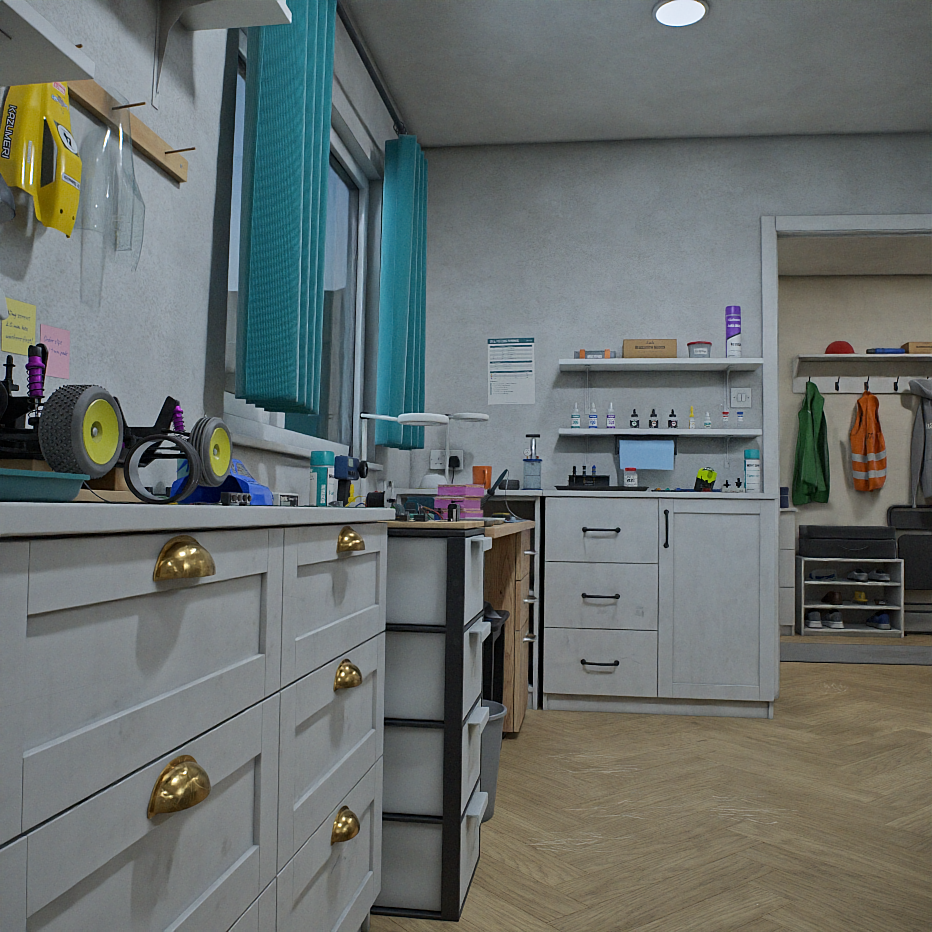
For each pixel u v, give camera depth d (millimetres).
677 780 2554
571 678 3421
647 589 3402
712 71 3304
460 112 3704
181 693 824
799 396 6095
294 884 1141
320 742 1278
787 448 6085
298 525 1215
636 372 3879
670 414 3738
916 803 2344
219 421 1051
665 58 3217
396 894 1679
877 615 5690
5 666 571
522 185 4001
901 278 6048
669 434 3714
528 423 3931
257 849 1013
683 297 3871
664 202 3908
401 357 3120
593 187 3955
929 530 5923
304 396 1993
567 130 3863
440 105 3641
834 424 6052
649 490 3841
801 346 6114
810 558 5661
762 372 3805
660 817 2238
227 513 899
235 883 949
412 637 1705
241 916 967
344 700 1402
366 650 1508
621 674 3396
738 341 3682
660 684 3374
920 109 3555
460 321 4001
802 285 6138
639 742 2978
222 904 914
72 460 753
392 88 3495
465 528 1709
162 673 804
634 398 3874
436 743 1687
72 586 648
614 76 3364
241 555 967
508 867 1910
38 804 605
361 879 1509
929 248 5429
